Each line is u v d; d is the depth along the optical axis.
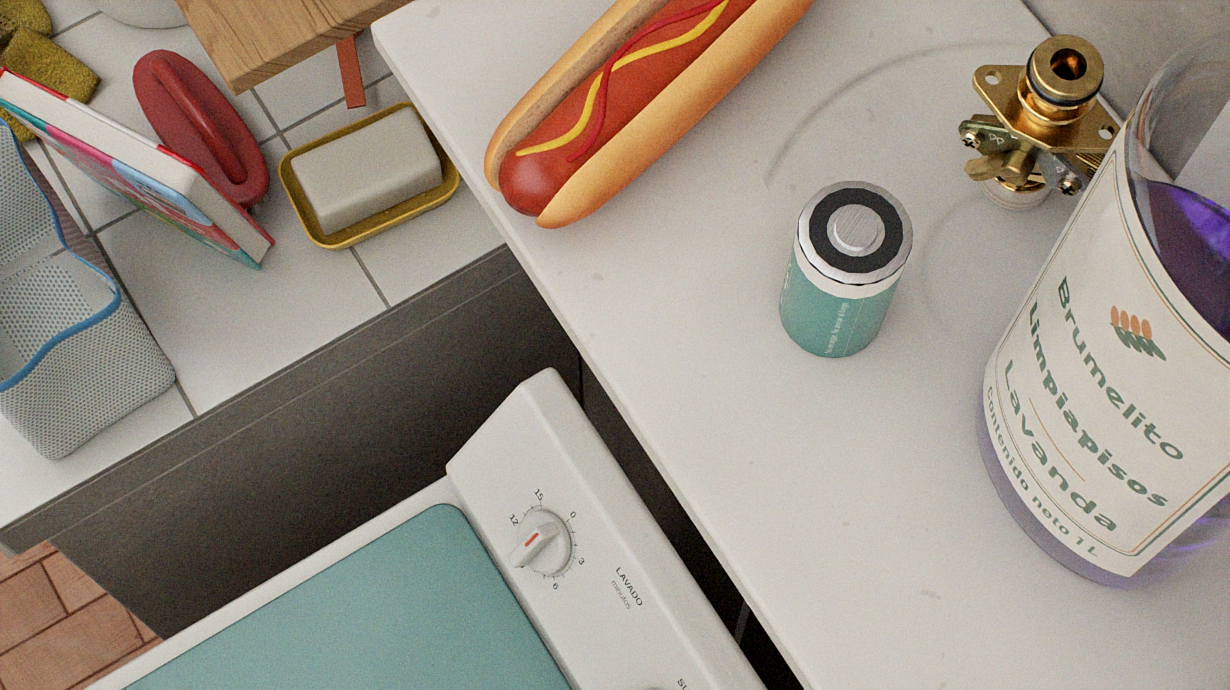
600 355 0.548
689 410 0.541
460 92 0.585
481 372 1.564
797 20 0.577
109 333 1.185
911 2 0.596
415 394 1.518
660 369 0.546
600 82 0.550
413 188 1.347
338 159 1.334
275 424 1.399
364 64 1.419
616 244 0.563
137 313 1.339
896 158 0.574
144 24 1.423
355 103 1.371
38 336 1.329
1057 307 0.433
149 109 1.364
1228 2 0.500
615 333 0.551
